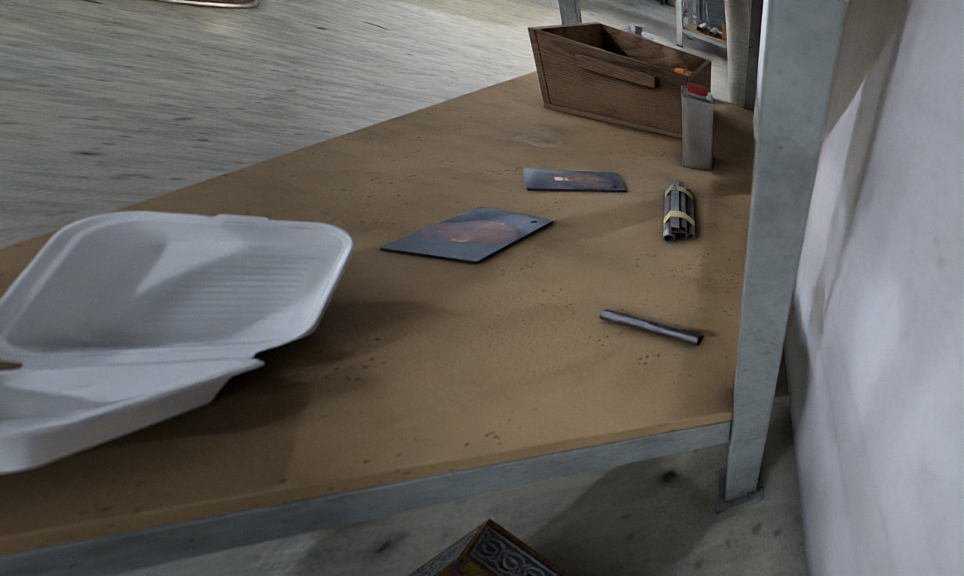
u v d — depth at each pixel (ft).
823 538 1.244
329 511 0.779
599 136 2.455
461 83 3.697
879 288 0.912
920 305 0.712
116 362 0.747
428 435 0.859
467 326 1.100
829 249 1.402
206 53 2.644
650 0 18.006
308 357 0.897
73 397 0.697
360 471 0.770
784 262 0.894
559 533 1.262
